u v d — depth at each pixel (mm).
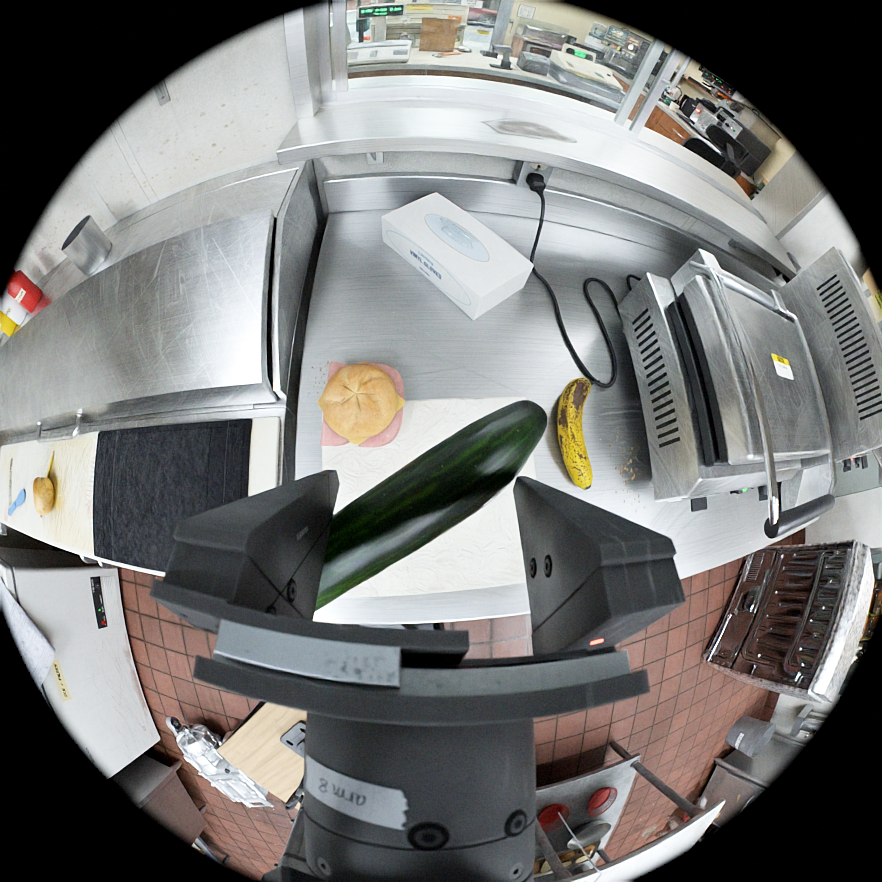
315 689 53
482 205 575
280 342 441
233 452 441
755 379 289
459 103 366
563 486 497
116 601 1041
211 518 82
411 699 53
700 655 1330
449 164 494
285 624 61
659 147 427
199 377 401
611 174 366
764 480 409
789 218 351
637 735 1213
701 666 1316
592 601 79
